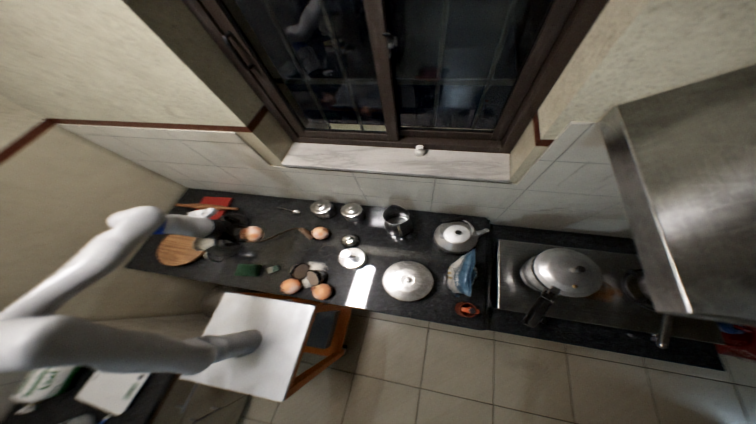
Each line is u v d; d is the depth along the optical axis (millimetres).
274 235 1224
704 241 308
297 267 1045
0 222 842
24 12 488
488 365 1511
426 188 958
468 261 815
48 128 910
